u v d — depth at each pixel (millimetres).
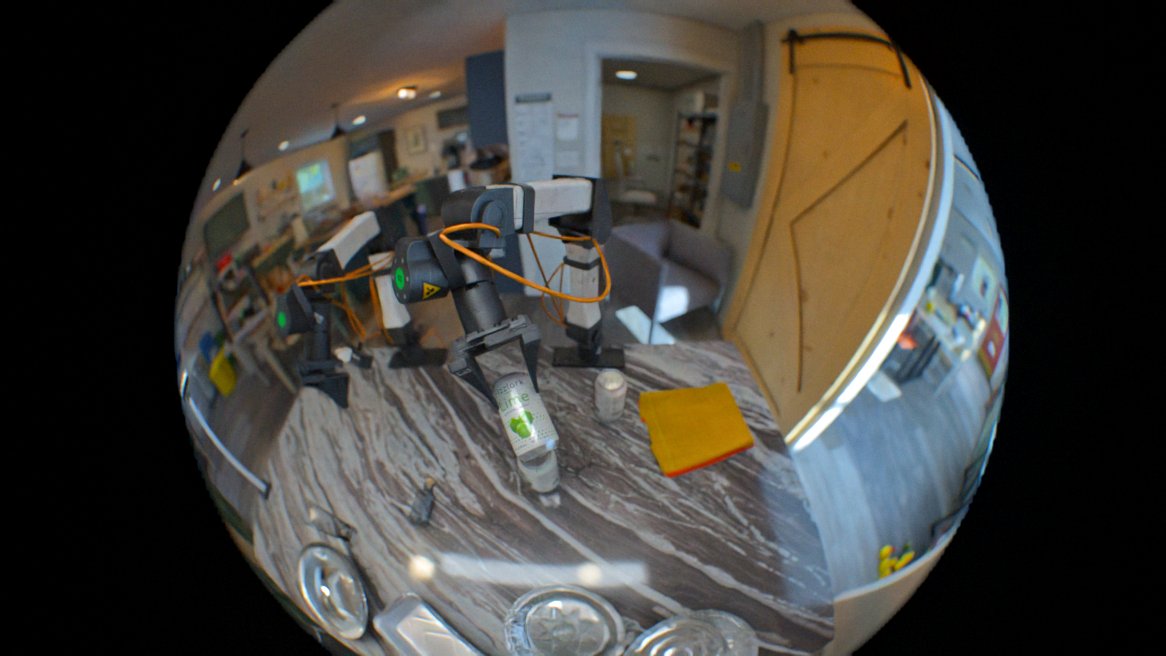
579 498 471
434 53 1446
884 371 1732
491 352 776
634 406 639
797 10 441
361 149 3660
